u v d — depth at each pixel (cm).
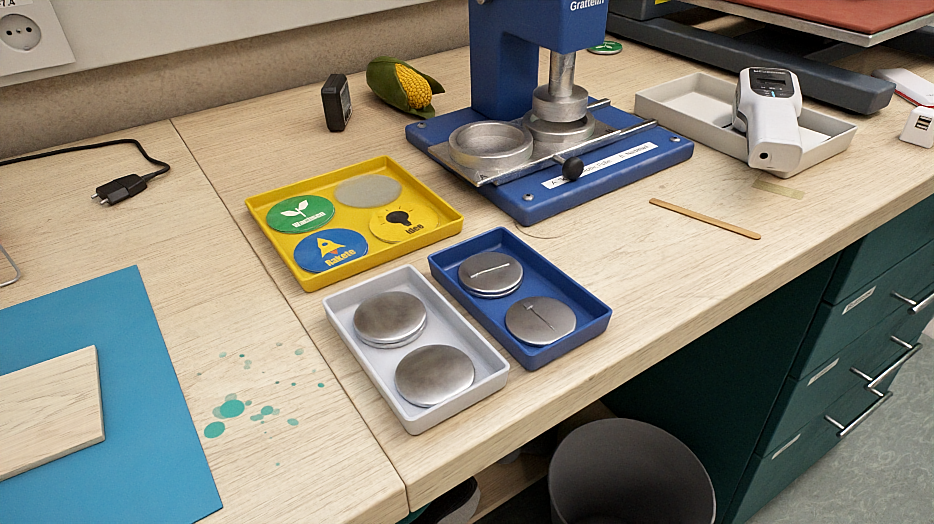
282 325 49.0
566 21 57.6
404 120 80.6
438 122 74.5
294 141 76.5
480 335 44.2
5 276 55.6
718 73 90.7
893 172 65.5
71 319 50.1
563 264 54.3
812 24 77.6
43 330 49.2
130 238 59.9
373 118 81.5
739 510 107.0
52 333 48.8
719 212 60.3
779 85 67.8
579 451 115.5
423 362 43.9
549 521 128.7
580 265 54.1
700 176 66.1
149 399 42.9
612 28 105.0
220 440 40.1
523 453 121.6
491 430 40.1
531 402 41.8
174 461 38.7
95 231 61.2
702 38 91.7
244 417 41.6
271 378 44.4
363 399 42.5
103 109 79.1
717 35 92.6
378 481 37.3
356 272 53.7
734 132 71.3
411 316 47.2
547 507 131.2
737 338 91.5
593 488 123.8
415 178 64.2
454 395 39.8
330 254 55.8
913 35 91.4
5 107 73.1
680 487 111.6
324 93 74.8
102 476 38.0
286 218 61.0
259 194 62.6
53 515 36.0
